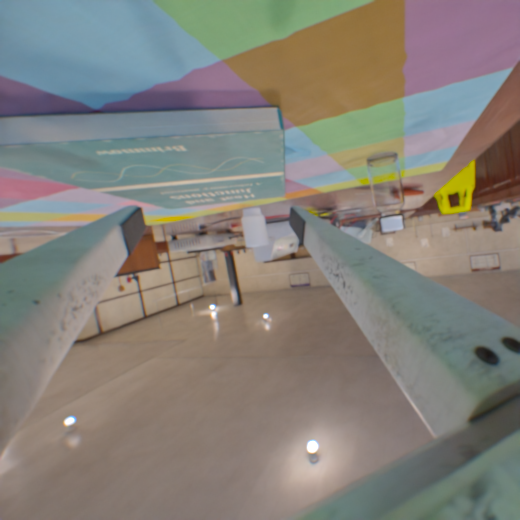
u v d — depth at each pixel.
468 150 0.298
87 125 0.116
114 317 7.136
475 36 0.104
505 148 2.591
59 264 0.063
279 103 0.133
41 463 2.502
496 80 0.142
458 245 7.575
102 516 1.886
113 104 0.114
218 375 3.725
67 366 4.383
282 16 0.081
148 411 3.097
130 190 0.207
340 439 2.268
